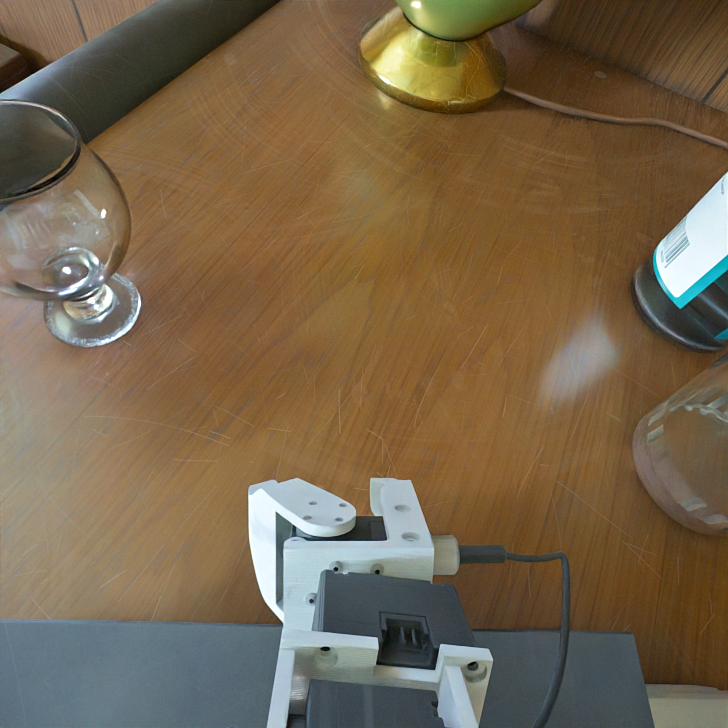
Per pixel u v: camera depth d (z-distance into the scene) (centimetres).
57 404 22.8
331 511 13.3
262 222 30.1
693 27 41.6
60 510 20.6
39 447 21.7
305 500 13.9
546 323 29.5
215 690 14.7
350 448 23.9
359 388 25.5
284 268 28.6
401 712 8.2
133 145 31.6
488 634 16.5
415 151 35.6
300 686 9.4
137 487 21.5
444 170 35.0
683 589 22.9
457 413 25.7
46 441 21.9
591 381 27.9
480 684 9.6
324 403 24.8
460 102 37.6
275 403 24.4
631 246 34.1
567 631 12.4
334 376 25.6
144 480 21.7
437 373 26.7
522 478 24.4
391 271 29.7
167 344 25.1
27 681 14.1
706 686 21.0
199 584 20.0
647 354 29.5
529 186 35.6
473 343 28.0
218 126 33.7
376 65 37.8
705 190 38.6
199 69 36.5
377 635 9.9
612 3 42.7
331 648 9.5
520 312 29.6
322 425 24.2
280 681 8.5
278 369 25.4
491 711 15.4
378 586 11.5
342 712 8.0
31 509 20.5
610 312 30.8
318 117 35.8
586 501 24.3
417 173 34.4
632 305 31.3
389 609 10.7
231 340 25.8
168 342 25.2
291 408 24.4
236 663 15.1
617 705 16.1
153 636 15.1
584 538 23.4
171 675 14.7
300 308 27.4
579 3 43.7
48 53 79.8
